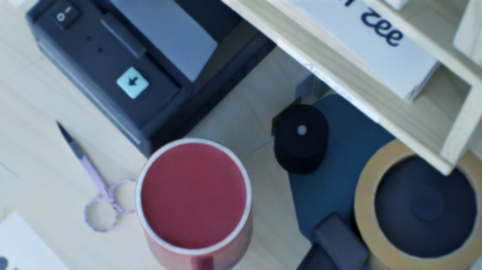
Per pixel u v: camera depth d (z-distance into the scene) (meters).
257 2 0.763
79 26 1.000
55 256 1.034
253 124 1.062
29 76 1.072
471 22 0.575
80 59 0.993
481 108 0.641
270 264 1.033
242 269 1.032
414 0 0.617
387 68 0.695
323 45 0.756
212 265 0.948
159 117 0.982
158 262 1.034
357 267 1.001
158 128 0.981
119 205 1.045
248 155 1.055
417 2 0.616
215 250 0.938
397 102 0.747
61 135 1.060
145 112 0.983
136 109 0.984
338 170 1.050
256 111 1.064
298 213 1.041
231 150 1.056
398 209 0.994
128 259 1.034
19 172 1.052
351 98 0.755
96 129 1.061
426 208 0.985
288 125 1.007
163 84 0.988
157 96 0.986
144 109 0.984
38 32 1.003
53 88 1.070
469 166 0.998
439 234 0.989
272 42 1.050
